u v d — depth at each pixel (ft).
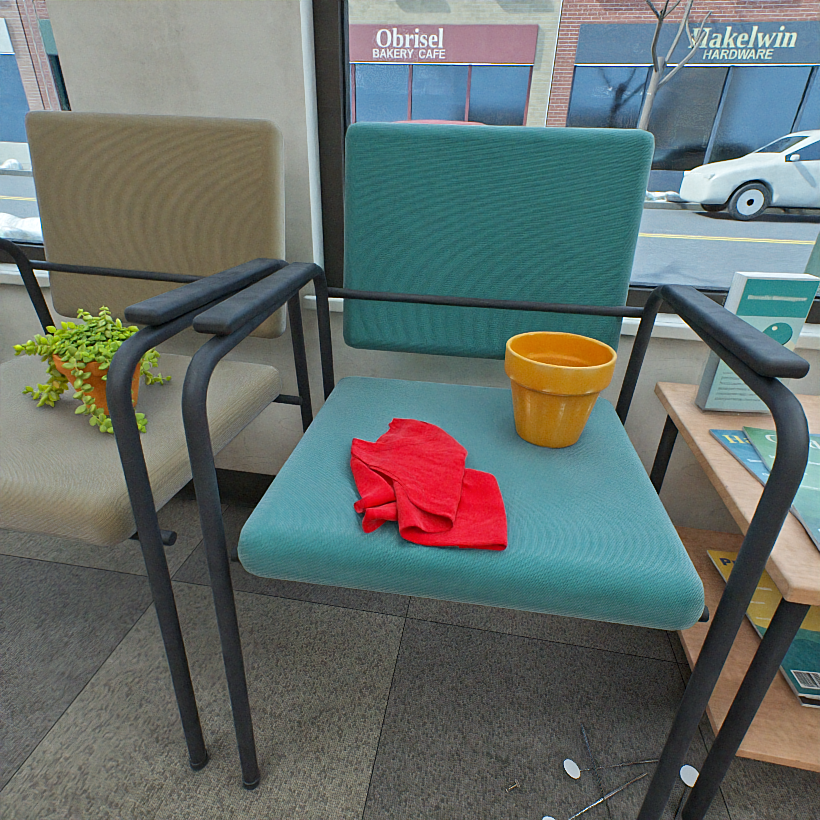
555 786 2.467
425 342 2.865
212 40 2.865
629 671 3.025
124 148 2.871
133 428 1.716
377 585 1.731
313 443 2.275
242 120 2.726
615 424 2.545
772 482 1.446
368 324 2.876
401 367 3.525
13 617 3.232
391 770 2.503
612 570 1.648
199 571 3.613
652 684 2.957
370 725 2.691
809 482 2.082
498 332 2.798
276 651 3.063
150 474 2.062
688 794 2.461
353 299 2.846
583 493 2.004
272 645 3.098
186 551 3.785
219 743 2.591
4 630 3.147
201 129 2.759
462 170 2.587
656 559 1.689
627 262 2.624
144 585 3.487
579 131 2.491
